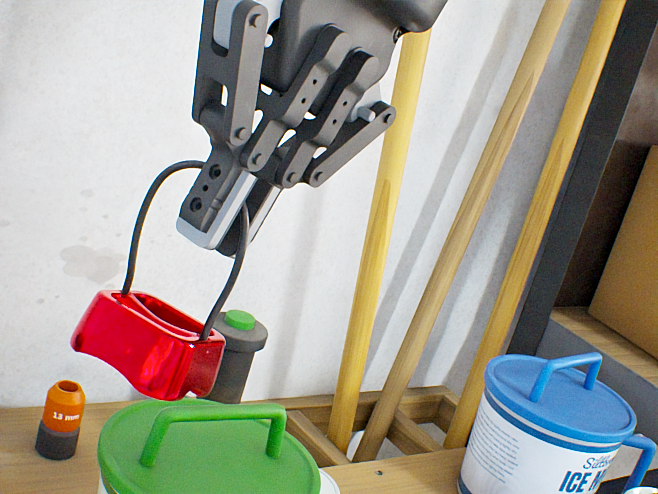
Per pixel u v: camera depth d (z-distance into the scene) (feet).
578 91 3.250
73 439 2.480
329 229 3.140
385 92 3.040
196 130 2.704
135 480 1.824
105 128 2.541
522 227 3.395
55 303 2.669
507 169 3.515
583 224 3.426
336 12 1.316
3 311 2.585
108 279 2.737
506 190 3.558
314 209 3.069
